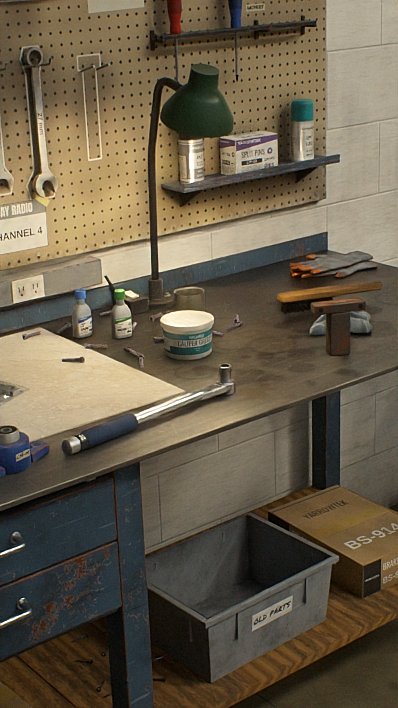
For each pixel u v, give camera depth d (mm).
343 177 3197
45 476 1905
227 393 2207
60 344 2515
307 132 2945
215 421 2094
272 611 2543
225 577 2819
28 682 2509
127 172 2721
